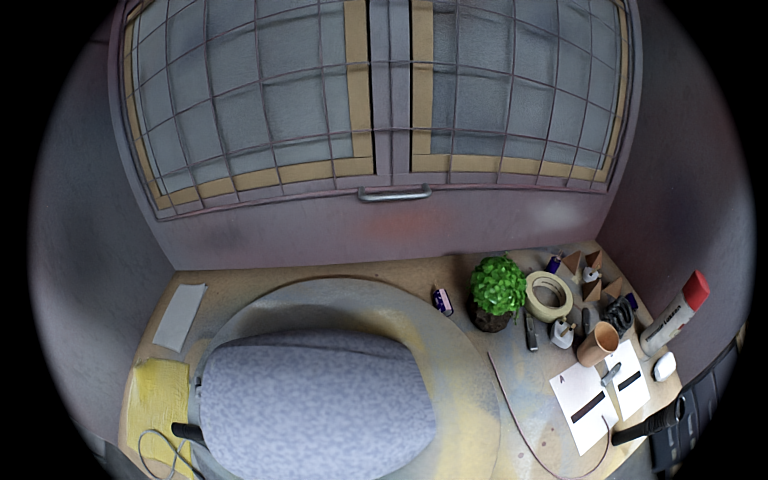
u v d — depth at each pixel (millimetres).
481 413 210
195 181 315
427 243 449
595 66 215
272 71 231
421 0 175
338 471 123
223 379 155
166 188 307
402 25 207
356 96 273
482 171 362
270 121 279
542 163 354
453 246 460
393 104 282
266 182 339
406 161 339
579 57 212
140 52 108
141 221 312
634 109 246
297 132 299
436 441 189
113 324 186
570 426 180
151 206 306
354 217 396
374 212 393
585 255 455
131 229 278
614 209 413
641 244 324
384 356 232
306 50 221
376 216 399
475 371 256
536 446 175
